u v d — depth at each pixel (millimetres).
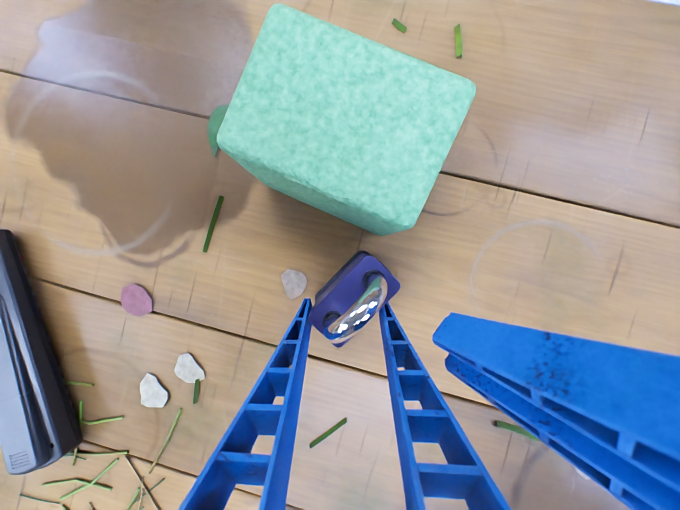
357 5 183
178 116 194
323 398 192
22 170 203
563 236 178
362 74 108
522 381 66
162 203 196
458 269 183
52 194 202
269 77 110
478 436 186
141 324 200
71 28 197
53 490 209
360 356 190
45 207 203
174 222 196
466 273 183
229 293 195
